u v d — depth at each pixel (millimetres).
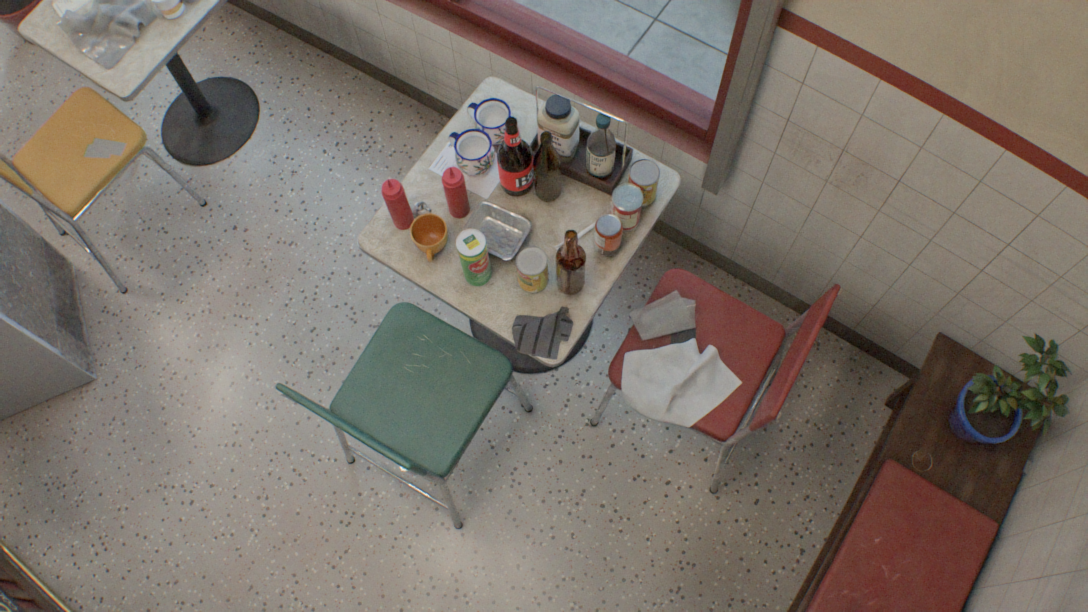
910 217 2049
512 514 2593
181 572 2530
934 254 2110
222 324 2835
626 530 2569
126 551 2552
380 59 3024
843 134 1948
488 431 2689
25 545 2554
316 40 3194
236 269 2910
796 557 2526
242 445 2680
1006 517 2159
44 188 2498
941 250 2078
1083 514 1726
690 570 2520
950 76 1599
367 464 2655
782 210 2368
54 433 2697
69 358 2585
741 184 2382
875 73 1722
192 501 2613
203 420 2712
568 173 2152
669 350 2241
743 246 2664
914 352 2570
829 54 1758
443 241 2033
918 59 1616
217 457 2666
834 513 2572
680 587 2502
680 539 2555
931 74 1627
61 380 2655
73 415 2721
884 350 2674
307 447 2677
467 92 2864
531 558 2543
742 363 2254
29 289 2461
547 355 1996
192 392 2748
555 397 2726
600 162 2067
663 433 2678
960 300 2201
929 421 2231
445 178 1978
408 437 2195
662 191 2151
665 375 2244
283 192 3018
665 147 2452
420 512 2598
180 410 2725
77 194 2486
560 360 1994
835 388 2720
